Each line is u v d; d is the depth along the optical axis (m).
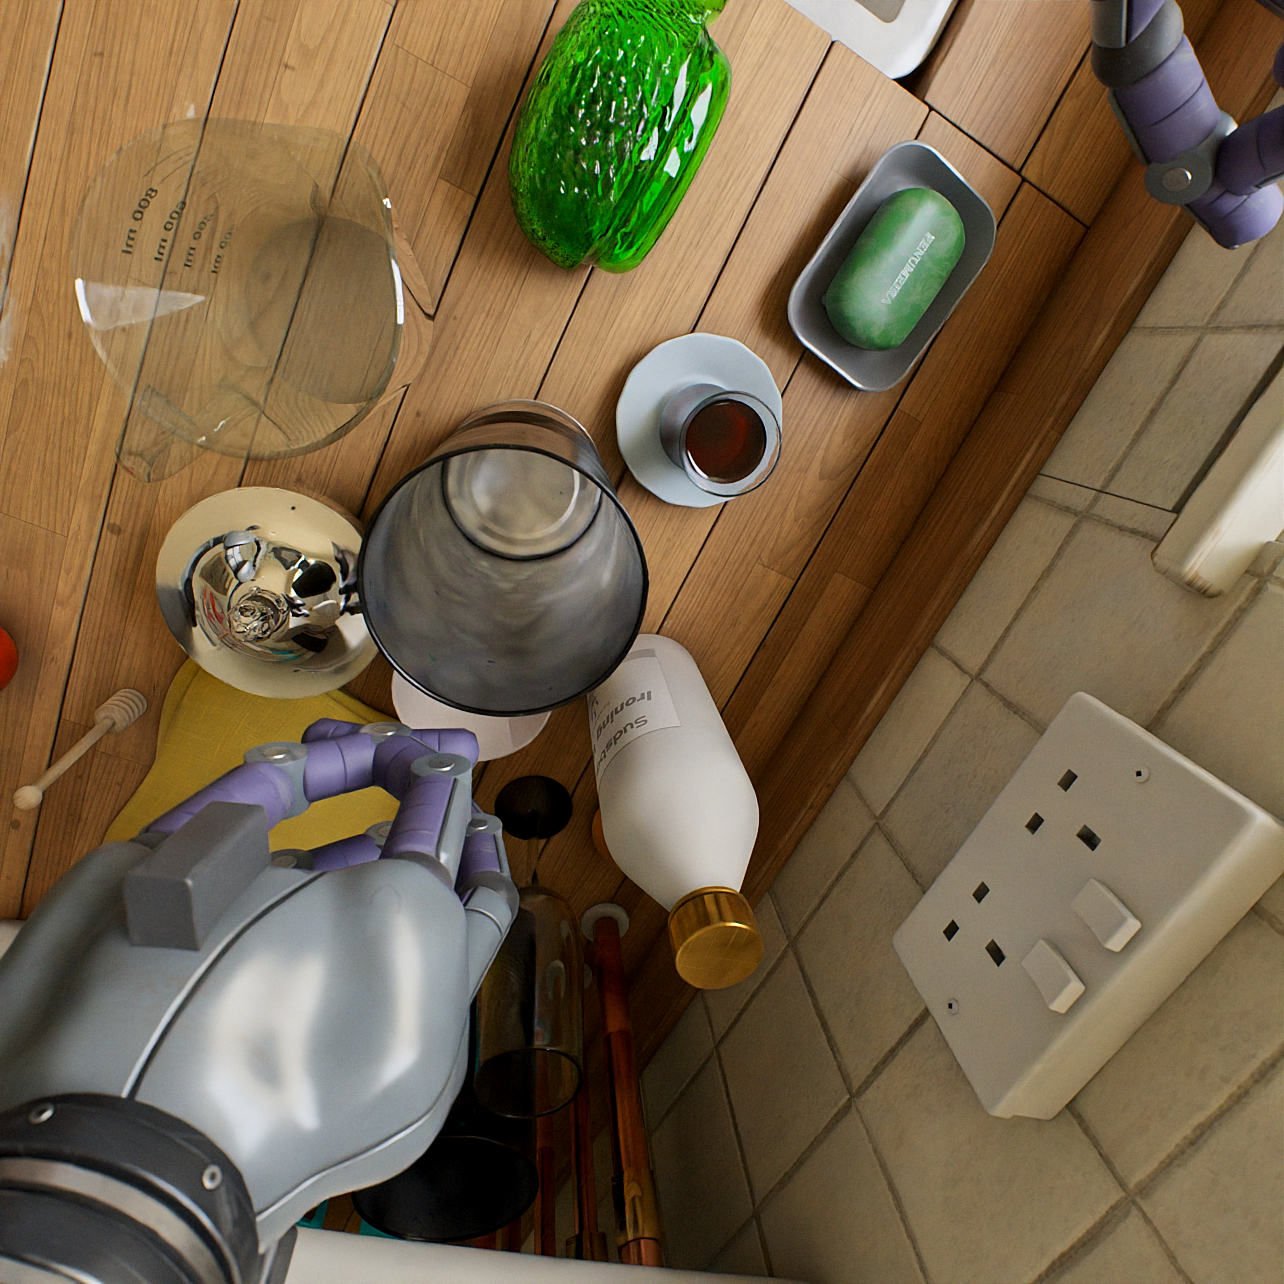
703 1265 0.394
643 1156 0.390
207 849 0.141
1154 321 0.355
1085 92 0.385
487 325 0.390
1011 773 0.336
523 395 0.408
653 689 0.396
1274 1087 0.201
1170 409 0.327
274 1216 0.126
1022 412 0.409
